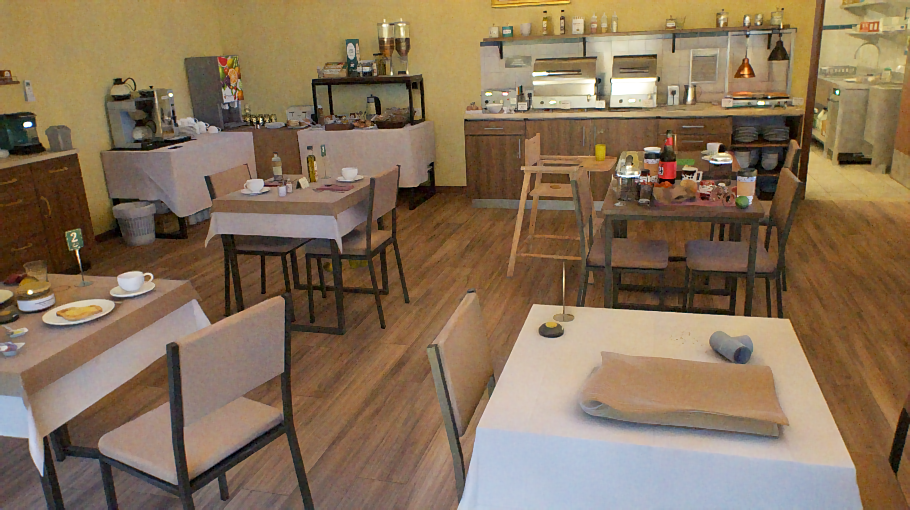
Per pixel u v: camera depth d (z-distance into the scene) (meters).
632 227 5.651
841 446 1.325
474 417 2.929
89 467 2.699
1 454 2.816
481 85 6.792
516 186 6.297
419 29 6.802
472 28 6.660
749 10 5.973
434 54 6.834
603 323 1.934
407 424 2.899
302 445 2.781
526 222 5.950
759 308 3.920
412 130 6.396
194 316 2.478
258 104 7.522
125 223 5.717
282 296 1.985
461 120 6.956
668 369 1.591
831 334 3.553
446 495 2.436
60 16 5.440
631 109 5.835
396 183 3.988
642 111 5.799
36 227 4.656
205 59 6.772
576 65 6.068
